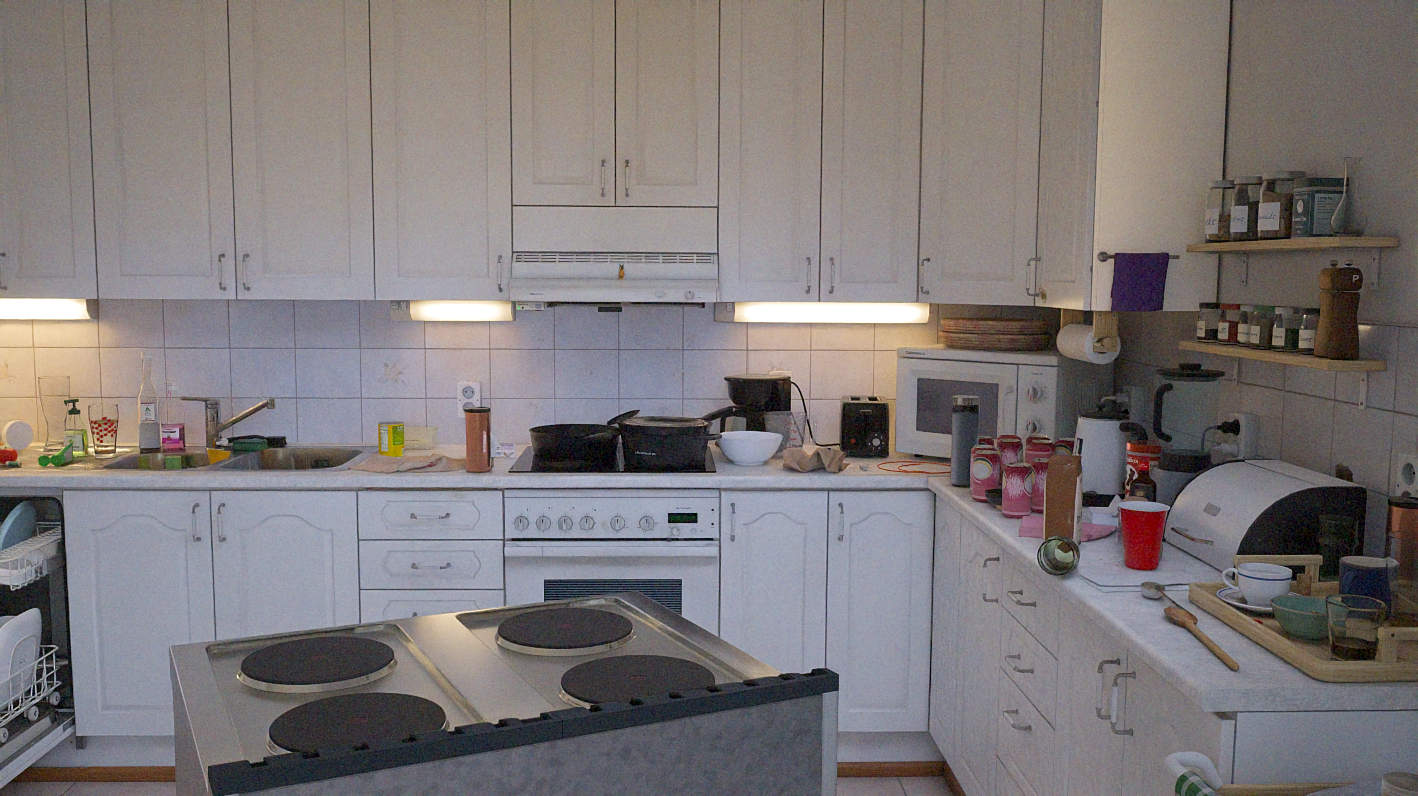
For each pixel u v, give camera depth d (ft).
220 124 11.685
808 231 11.989
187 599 11.278
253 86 11.658
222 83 11.645
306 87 11.677
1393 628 5.573
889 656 11.556
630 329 13.109
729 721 5.340
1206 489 8.257
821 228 11.992
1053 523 8.199
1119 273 9.741
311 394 13.063
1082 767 7.385
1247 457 9.281
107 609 11.248
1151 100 9.789
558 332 13.086
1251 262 9.435
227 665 6.248
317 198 11.790
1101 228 9.883
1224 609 6.539
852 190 11.962
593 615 7.021
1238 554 7.454
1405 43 7.458
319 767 4.555
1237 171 9.666
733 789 5.383
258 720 5.487
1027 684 8.513
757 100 11.839
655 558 11.371
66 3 11.517
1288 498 7.425
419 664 6.290
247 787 4.445
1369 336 7.801
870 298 12.079
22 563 10.968
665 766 5.219
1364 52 7.899
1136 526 7.683
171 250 11.793
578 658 6.408
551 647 6.451
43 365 12.931
